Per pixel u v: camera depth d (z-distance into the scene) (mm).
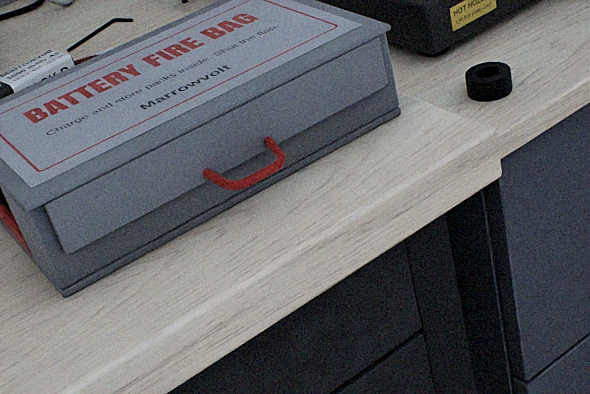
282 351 596
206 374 566
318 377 623
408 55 805
